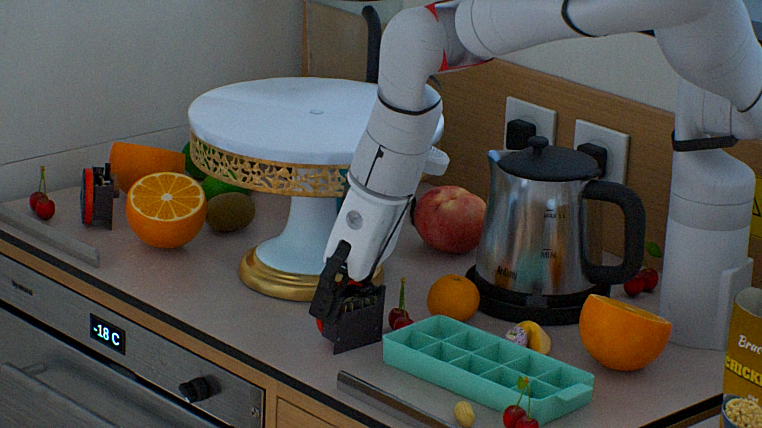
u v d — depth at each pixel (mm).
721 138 2211
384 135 2101
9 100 2626
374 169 2118
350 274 2166
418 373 2178
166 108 2809
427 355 2162
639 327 2167
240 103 2397
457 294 2299
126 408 2444
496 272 2345
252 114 2358
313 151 2241
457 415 2073
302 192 2256
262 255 2412
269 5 2886
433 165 2185
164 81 2793
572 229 2318
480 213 2500
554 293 2331
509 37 1961
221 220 2546
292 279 2372
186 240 2486
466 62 2075
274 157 2245
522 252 2322
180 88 2816
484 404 2121
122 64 2735
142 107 2779
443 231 2495
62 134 2699
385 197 2138
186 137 2848
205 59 2832
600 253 2367
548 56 2598
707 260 2254
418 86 2050
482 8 1972
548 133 2585
